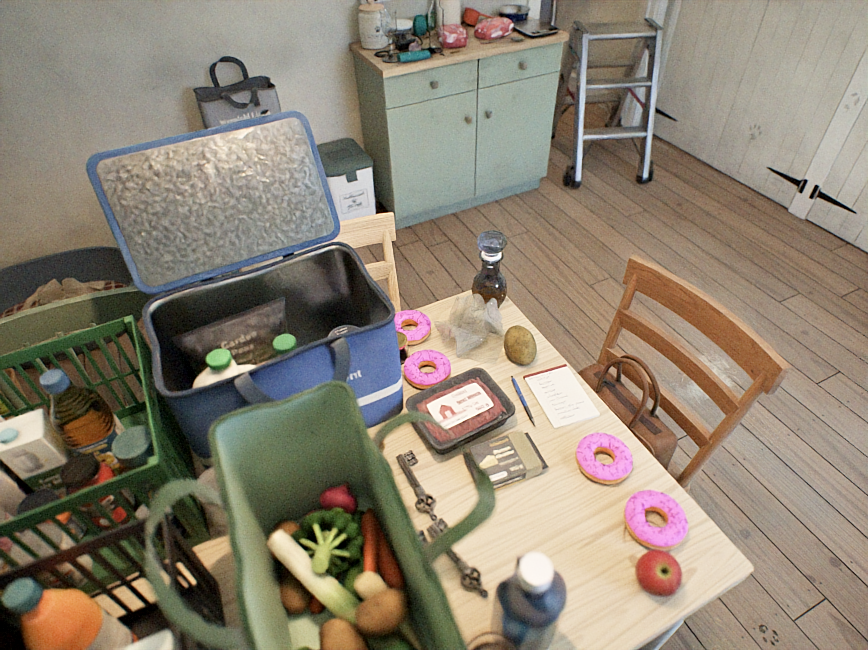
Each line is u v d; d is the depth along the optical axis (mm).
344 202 2719
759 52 2877
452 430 1084
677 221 2973
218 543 976
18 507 912
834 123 2660
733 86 3069
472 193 2981
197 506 974
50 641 688
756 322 2407
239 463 822
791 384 2157
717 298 2524
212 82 2382
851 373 2190
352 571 889
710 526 977
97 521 961
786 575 1641
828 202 2811
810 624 1545
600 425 1136
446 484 1048
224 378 885
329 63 2612
